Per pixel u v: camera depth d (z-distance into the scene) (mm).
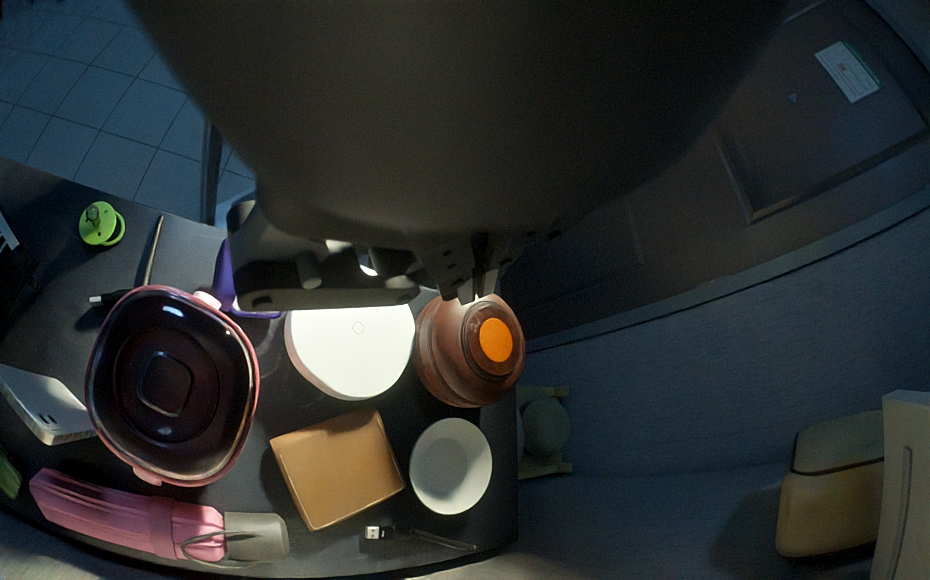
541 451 879
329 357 294
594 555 339
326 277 84
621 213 1130
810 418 522
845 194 540
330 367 292
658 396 873
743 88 811
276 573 214
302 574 229
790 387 588
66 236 178
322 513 255
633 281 1038
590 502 626
